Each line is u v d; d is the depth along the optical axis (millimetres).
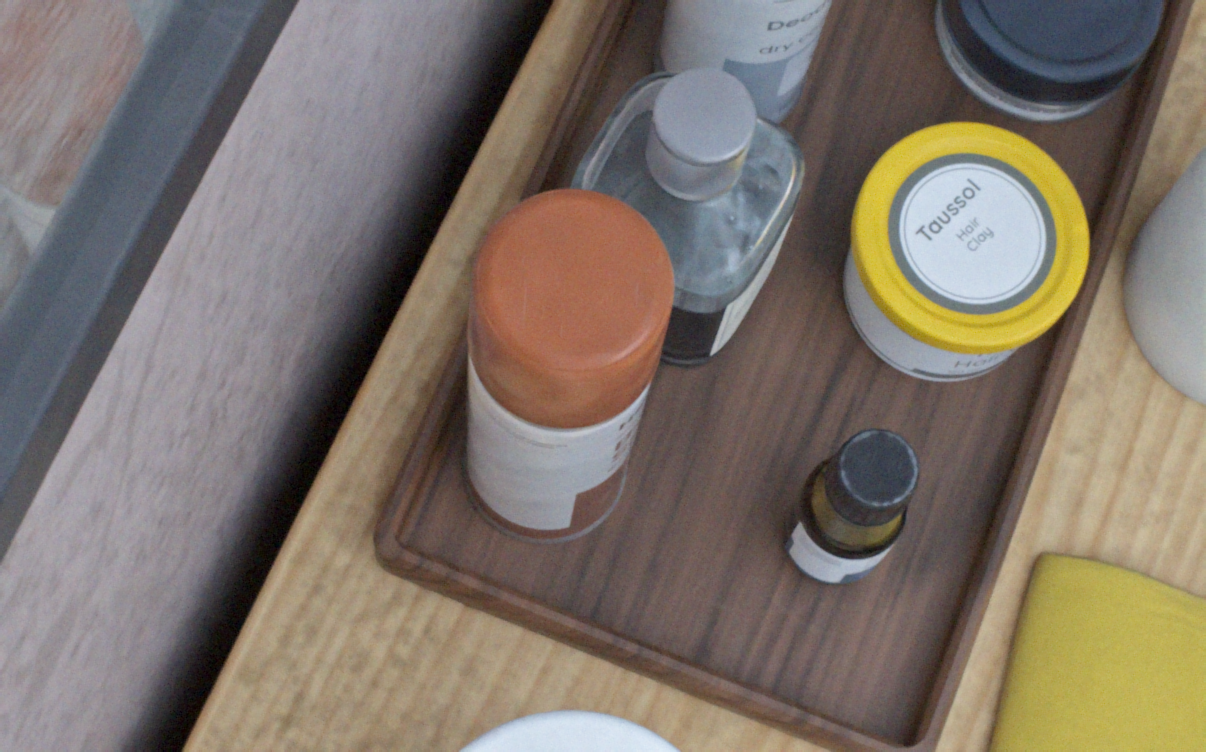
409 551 673
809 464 704
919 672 688
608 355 536
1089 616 687
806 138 734
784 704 667
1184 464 718
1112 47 713
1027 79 712
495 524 689
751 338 714
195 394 598
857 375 713
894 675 688
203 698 800
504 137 734
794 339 715
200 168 431
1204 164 654
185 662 740
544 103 739
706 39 676
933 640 691
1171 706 686
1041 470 715
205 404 614
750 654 687
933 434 709
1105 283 733
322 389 772
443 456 697
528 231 543
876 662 688
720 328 672
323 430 807
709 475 701
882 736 682
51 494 505
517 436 593
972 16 711
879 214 676
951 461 707
